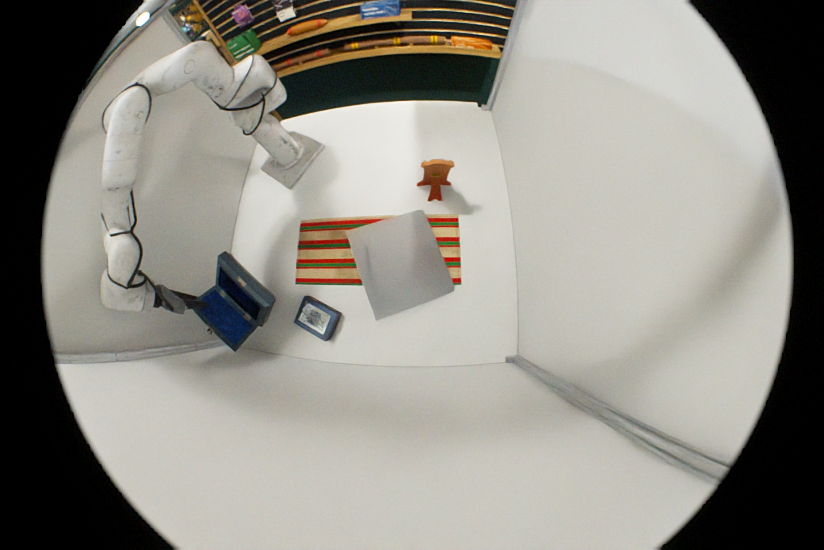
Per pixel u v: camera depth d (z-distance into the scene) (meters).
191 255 0.457
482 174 0.662
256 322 0.508
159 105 0.212
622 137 0.186
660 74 0.080
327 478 0.146
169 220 0.362
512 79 0.478
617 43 0.115
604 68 0.165
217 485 0.075
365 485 0.145
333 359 0.582
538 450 0.180
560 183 0.366
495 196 0.648
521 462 0.166
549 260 0.429
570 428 0.205
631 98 0.144
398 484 0.151
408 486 0.148
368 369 0.543
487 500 0.119
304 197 0.665
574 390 0.288
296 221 0.652
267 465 0.139
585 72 0.208
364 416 0.298
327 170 0.679
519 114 0.491
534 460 0.164
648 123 0.134
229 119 0.526
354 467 0.173
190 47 0.109
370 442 0.227
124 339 0.180
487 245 0.624
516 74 0.446
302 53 0.903
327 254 0.629
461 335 0.586
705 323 0.082
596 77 0.190
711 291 0.079
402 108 0.716
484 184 0.656
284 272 0.626
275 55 0.849
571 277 0.349
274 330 0.598
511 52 0.430
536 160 0.449
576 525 0.054
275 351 0.587
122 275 0.147
